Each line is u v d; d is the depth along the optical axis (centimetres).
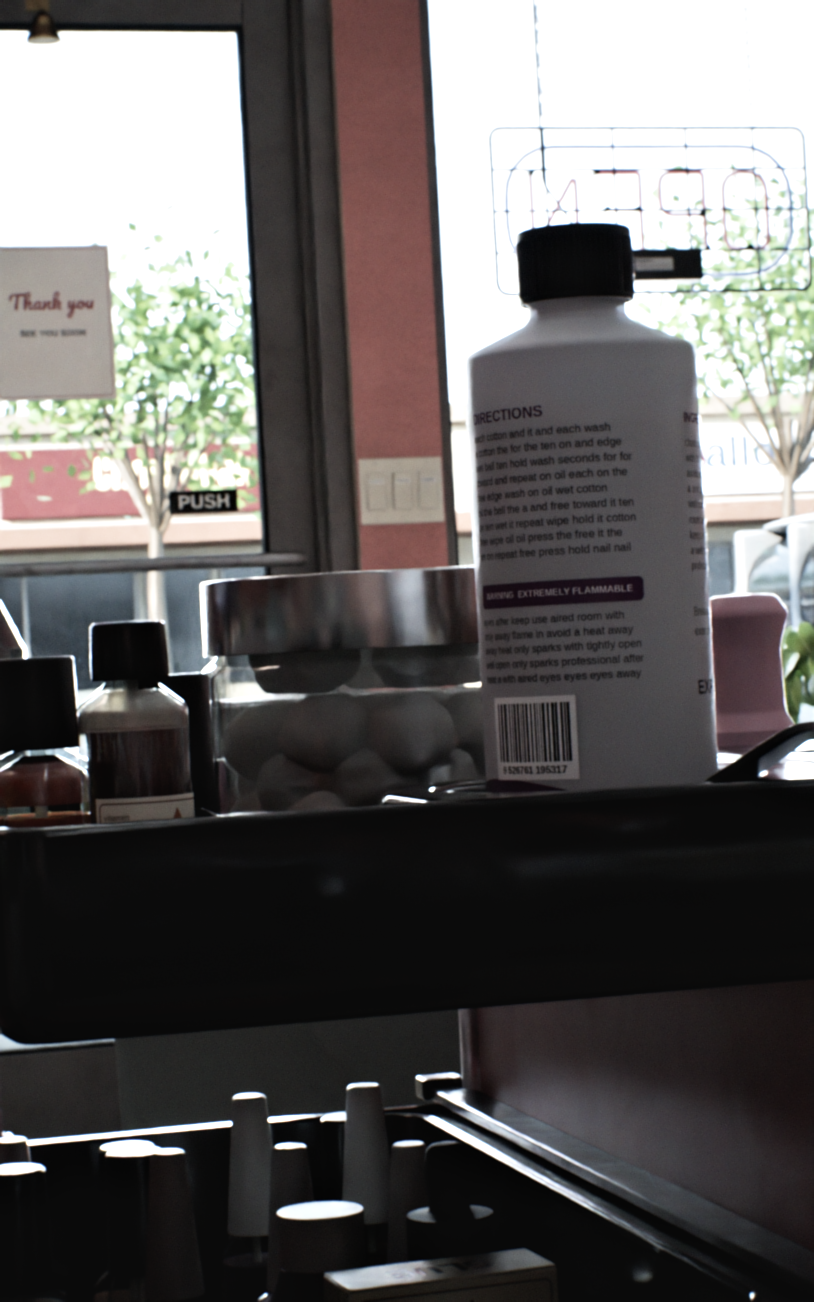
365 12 485.1
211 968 65.4
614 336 71.1
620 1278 81.7
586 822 67.8
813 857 69.3
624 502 70.9
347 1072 252.1
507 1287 79.0
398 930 66.6
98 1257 100.2
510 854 67.3
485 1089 103.7
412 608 83.6
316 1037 253.2
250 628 84.8
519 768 71.8
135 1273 91.8
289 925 65.9
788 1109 75.8
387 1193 94.3
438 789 75.0
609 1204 84.9
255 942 65.6
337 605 83.5
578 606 70.9
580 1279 85.0
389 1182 94.4
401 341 486.0
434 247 498.3
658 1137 85.8
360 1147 94.2
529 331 72.3
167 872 65.1
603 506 70.8
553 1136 93.7
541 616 71.2
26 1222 90.9
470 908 67.0
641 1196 83.1
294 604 83.9
